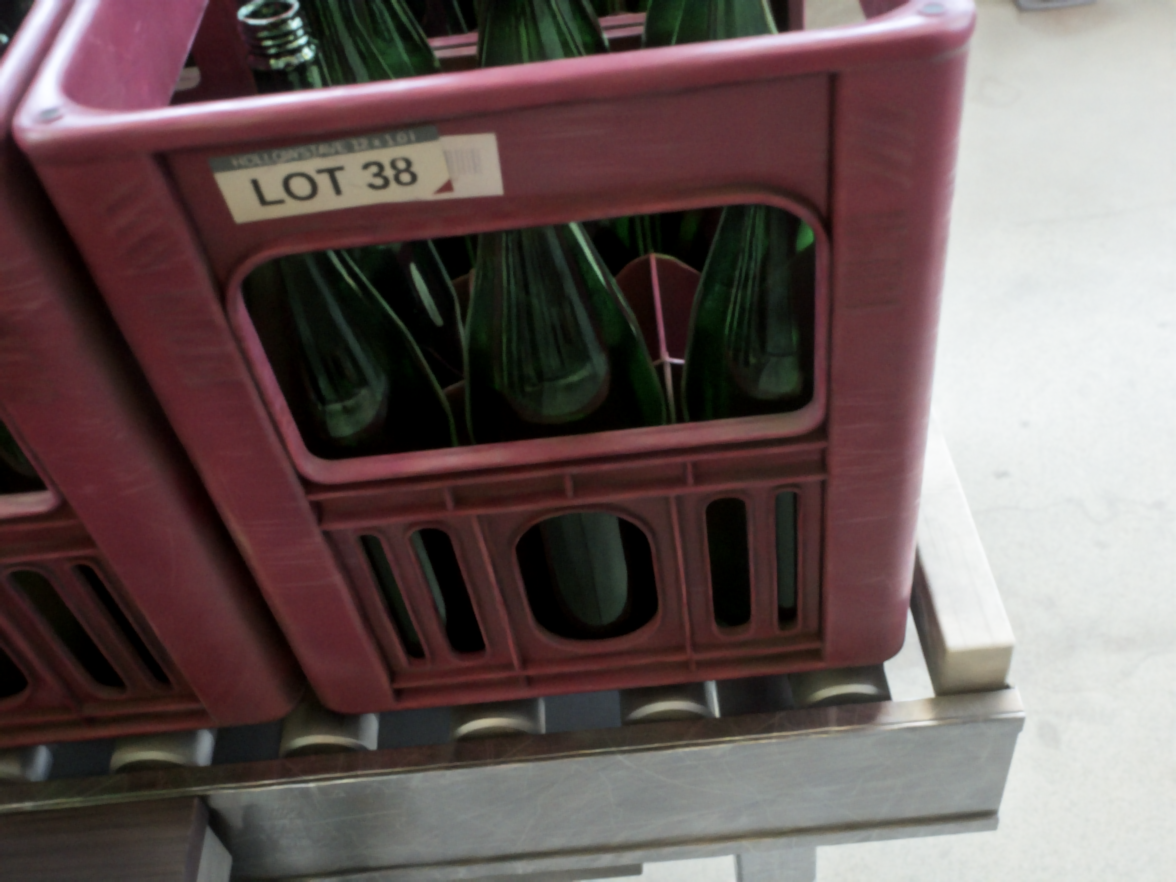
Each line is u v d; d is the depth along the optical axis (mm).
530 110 409
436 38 794
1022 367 1761
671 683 650
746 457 539
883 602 606
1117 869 1245
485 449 528
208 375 476
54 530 553
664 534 575
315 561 562
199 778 660
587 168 427
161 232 427
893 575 592
